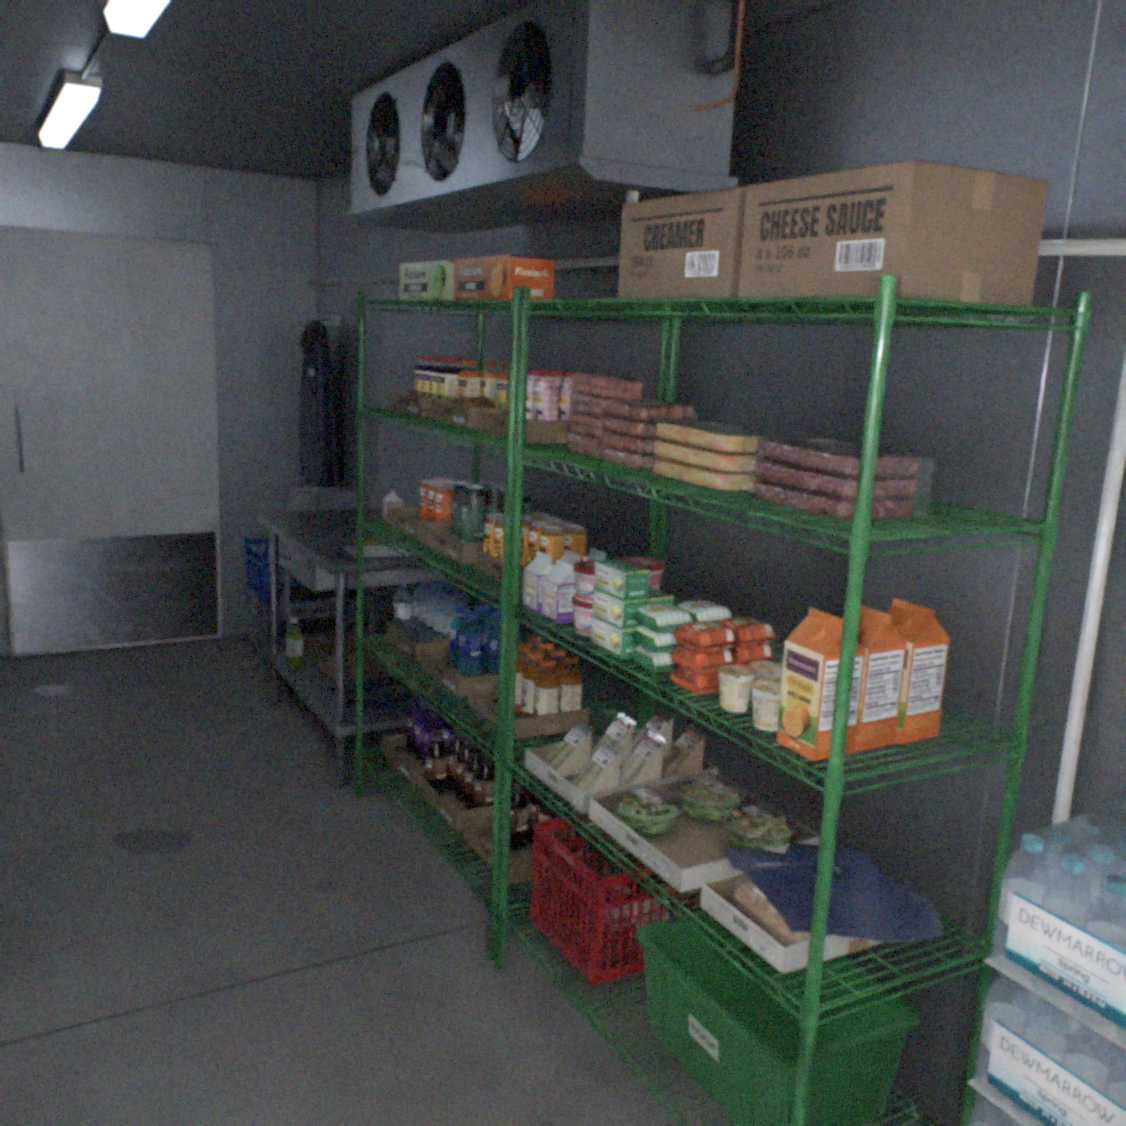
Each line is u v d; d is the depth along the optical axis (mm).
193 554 5669
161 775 4090
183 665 5379
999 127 1985
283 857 3509
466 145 2704
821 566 2469
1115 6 1781
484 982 2890
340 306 5430
